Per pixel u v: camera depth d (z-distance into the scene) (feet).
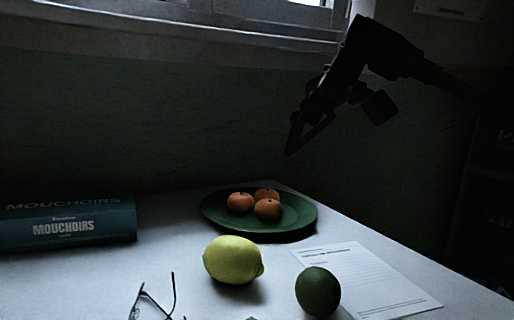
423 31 4.286
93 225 2.100
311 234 2.460
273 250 2.212
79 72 2.533
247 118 3.344
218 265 1.746
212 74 3.043
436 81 1.882
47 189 2.635
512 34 5.258
